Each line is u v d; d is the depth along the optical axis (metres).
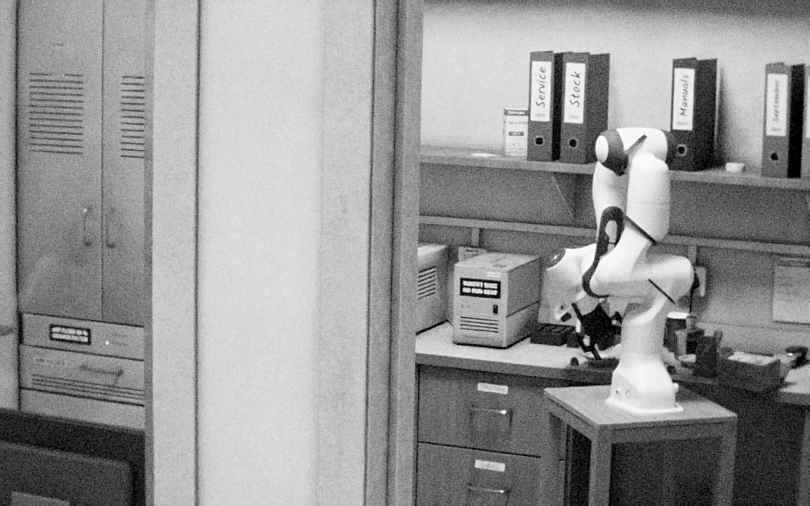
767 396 4.643
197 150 2.316
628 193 4.405
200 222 2.328
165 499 2.395
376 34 2.191
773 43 5.012
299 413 2.307
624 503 5.378
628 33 5.180
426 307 5.322
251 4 2.257
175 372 2.360
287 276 2.287
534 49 5.303
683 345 4.976
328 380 2.270
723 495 4.387
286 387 2.309
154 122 2.322
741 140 5.088
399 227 2.281
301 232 2.271
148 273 2.380
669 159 4.453
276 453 2.329
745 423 5.194
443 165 5.469
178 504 2.387
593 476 4.291
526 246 5.396
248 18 2.261
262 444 2.335
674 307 5.236
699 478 5.272
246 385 2.333
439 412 5.051
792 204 5.053
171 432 2.376
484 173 5.419
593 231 5.285
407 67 2.251
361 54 2.192
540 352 5.069
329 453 2.284
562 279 4.683
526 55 5.315
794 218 5.056
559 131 5.122
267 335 2.310
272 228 2.287
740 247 5.112
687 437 4.334
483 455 5.014
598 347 5.109
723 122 5.103
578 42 5.245
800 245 5.045
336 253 2.242
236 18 2.268
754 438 5.188
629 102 5.208
